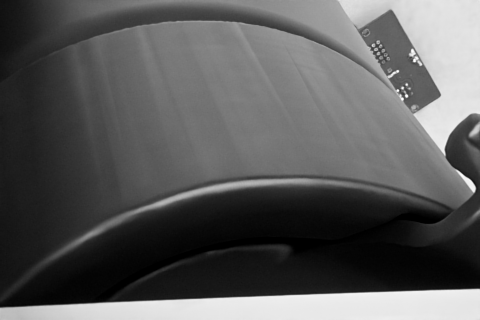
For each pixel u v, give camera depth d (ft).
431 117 1.839
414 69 1.749
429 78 1.763
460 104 1.841
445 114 1.843
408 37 1.759
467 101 1.842
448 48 1.787
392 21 1.700
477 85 1.832
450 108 1.840
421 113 1.830
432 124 1.846
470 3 1.759
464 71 1.814
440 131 1.856
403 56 1.733
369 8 1.719
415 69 1.749
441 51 1.786
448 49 1.787
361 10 1.717
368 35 1.701
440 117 1.843
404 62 1.739
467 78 1.821
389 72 1.740
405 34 1.717
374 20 1.694
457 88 1.825
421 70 1.753
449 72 1.808
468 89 1.832
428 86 1.770
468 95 1.837
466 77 1.820
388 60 1.730
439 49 1.783
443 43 1.780
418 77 1.757
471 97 1.840
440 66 1.798
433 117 1.840
